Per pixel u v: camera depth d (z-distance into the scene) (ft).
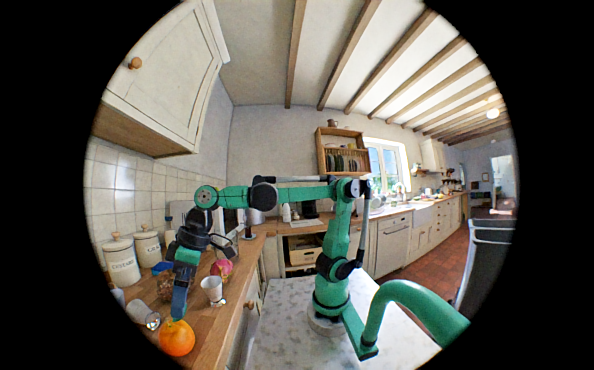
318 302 0.786
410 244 4.021
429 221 4.386
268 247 2.736
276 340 0.597
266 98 4.974
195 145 1.505
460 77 1.862
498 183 7.462
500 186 6.854
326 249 0.884
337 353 0.457
